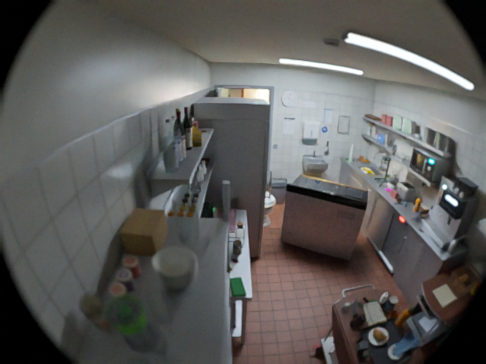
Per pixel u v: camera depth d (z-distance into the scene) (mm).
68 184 534
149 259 852
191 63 2259
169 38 1377
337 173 4704
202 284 764
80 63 524
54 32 351
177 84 1792
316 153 4532
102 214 740
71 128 539
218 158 2618
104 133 750
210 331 579
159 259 743
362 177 3635
